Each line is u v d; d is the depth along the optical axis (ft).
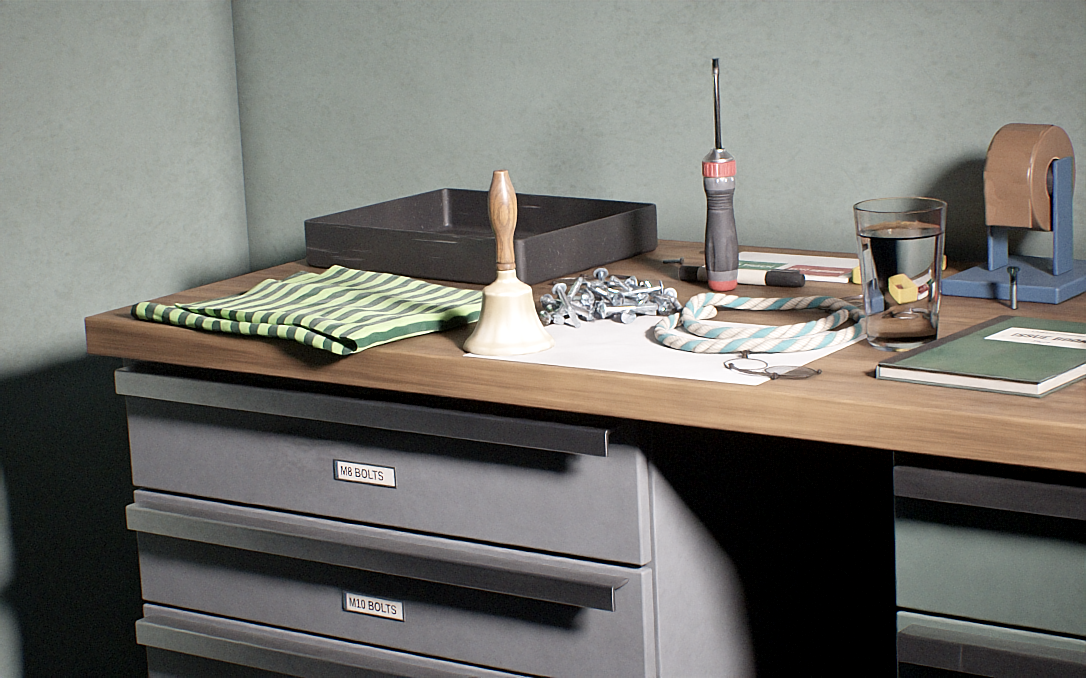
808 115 8.939
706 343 7.451
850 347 7.476
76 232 9.780
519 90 9.627
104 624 10.081
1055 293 7.909
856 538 8.525
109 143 9.880
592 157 9.497
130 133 9.967
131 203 10.004
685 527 7.654
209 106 10.311
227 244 10.466
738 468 7.873
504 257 7.620
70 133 9.711
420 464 7.911
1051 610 6.762
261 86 10.356
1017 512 6.762
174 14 10.106
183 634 8.537
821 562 8.346
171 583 8.645
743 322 7.886
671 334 7.573
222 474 8.406
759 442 7.962
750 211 9.152
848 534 8.478
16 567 9.678
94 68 9.783
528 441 7.542
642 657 7.567
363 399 7.898
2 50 9.403
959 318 7.792
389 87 9.980
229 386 8.192
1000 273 8.169
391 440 7.959
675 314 7.855
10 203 9.498
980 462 6.795
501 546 7.824
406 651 8.134
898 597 7.022
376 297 8.290
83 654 10.002
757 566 8.016
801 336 7.643
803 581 8.261
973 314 7.839
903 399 6.834
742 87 9.069
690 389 7.140
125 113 9.936
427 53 9.841
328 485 8.147
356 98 10.086
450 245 8.712
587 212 9.317
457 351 7.678
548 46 9.512
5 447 9.581
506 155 9.722
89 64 9.760
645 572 7.518
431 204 9.659
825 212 8.977
